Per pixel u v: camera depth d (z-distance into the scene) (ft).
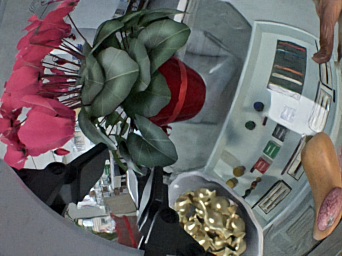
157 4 8.612
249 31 2.655
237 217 0.369
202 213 0.519
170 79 0.518
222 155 2.164
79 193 0.183
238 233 0.337
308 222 1.217
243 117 1.788
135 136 0.433
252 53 1.333
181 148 6.109
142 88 0.313
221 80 2.587
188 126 5.613
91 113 0.382
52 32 0.192
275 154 1.214
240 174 1.645
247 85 1.607
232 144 1.983
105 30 0.309
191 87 0.625
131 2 10.721
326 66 0.411
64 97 6.378
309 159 0.210
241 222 0.353
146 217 0.178
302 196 1.001
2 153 2.509
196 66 2.800
